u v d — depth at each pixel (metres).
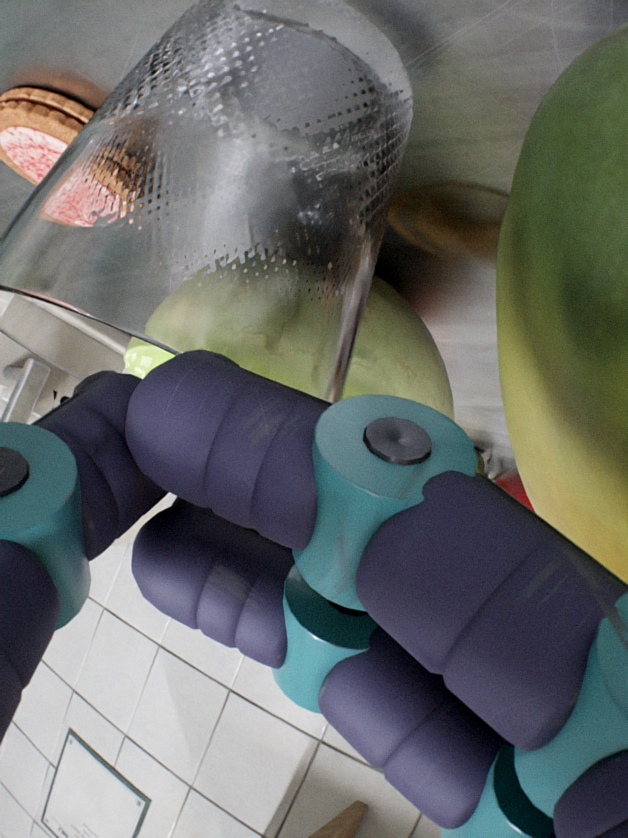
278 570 0.067
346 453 0.052
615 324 0.073
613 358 0.075
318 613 0.063
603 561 0.102
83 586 0.063
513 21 0.131
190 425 0.056
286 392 0.059
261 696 0.772
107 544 0.065
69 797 0.876
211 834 0.717
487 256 0.238
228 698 0.799
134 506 0.066
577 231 0.076
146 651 0.915
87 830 0.825
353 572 0.054
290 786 0.693
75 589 0.061
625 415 0.077
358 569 0.051
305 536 0.055
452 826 0.052
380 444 0.053
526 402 0.106
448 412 0.253
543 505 0.119
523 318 0.096
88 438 0.063
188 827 0.740
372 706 0.057
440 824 0.053
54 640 1.051
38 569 0.053
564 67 0.138
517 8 0.126
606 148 0.071
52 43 0.196
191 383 0.058
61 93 0.228
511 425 0.123
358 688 0.059
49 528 0.054
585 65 0.076
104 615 0.999
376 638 0.061
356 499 0.050
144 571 0.069
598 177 0.072
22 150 0.255
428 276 0.271
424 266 0.264
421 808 0.054
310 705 0.067
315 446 0.053
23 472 0.056
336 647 0.060
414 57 0.156
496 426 0.429
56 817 0.873
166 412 0.057
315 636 0.061
